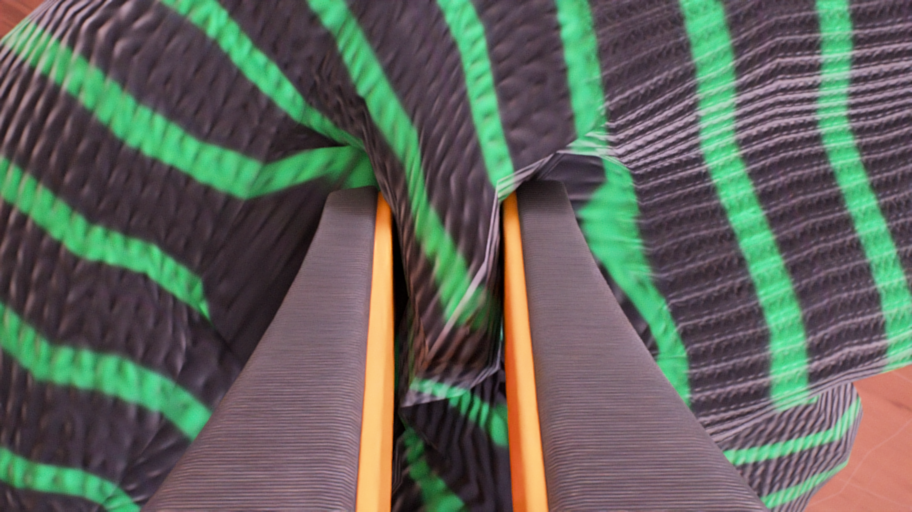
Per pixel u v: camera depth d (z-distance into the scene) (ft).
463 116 0.484
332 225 0.485
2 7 0.957
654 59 0.485
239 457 0.386
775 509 0.823
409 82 0.487
